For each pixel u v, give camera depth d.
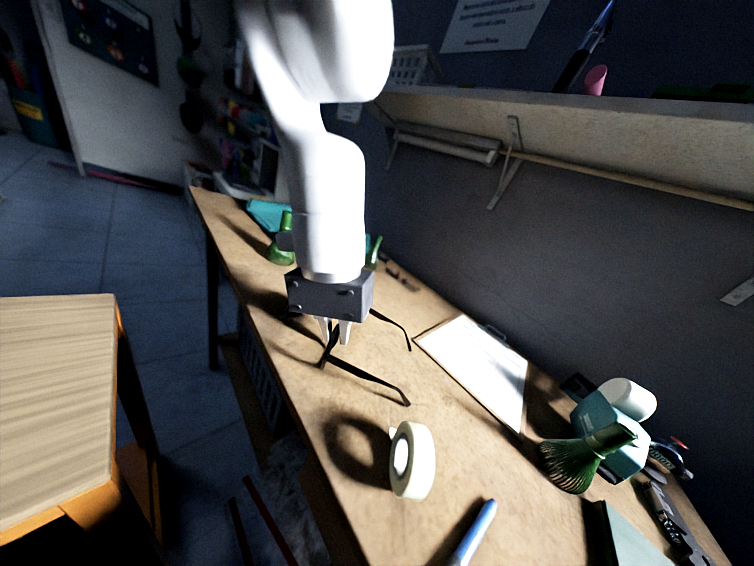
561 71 0.466
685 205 0.375
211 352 0.874
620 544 0.203
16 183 1.396
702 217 0.365
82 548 0.362
